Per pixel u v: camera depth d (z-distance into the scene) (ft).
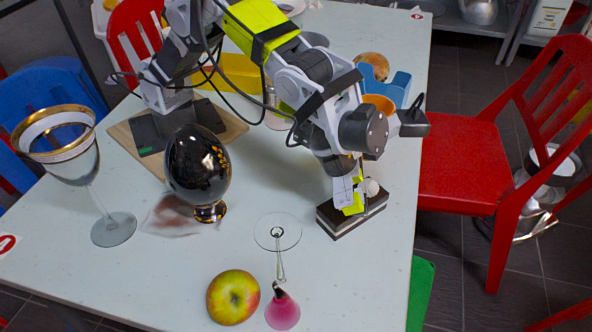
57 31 9.218
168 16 1.726
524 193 3.408
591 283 4.542
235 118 2.699
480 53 8.590
